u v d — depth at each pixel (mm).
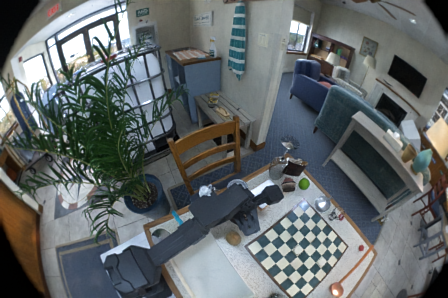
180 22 1848
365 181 1276
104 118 452
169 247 234
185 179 803
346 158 1514
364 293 519
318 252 424
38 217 626
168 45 2062
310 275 362
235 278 376
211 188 404
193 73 1568
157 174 1488
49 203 883
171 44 2077
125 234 996
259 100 1362
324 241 453
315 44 3450
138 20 1439
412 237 713
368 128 995
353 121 1111
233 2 951
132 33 1445
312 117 2389
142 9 1327
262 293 335
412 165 669
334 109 1552
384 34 1543
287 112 2421
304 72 2305
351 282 296
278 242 468
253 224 360
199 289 338
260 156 1732
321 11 2705
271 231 500
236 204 271
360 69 2779
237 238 458
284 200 597
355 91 2351
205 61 1522
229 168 1600
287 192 624
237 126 806
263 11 804
